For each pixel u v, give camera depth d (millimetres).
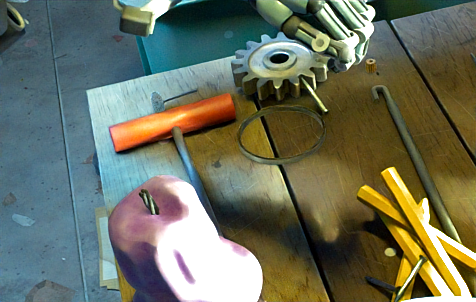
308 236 836
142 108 985
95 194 2085
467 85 949
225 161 910
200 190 862
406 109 932
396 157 885
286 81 951
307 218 842
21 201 2098
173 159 921
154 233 682
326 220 837
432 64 980
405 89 955
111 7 2628
